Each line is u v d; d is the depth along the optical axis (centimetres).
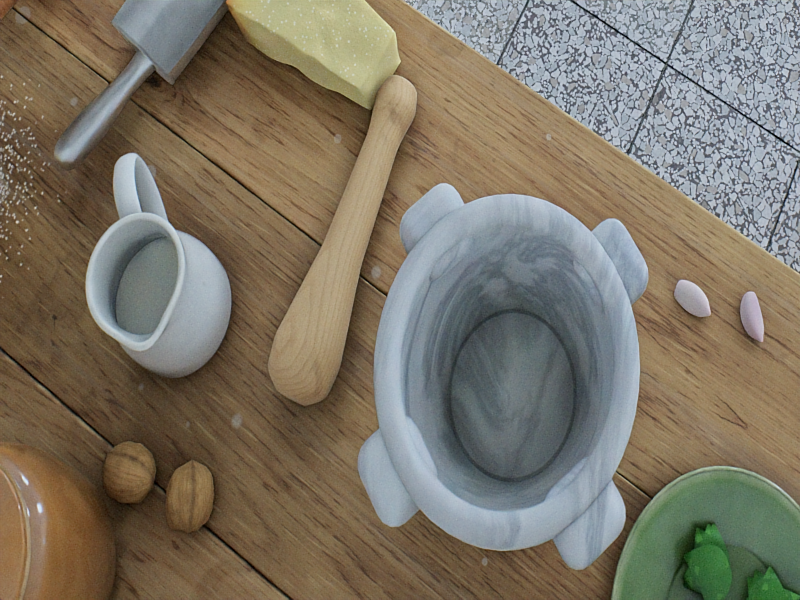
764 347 73.2
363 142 78.3
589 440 64.1
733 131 163.3
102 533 65.2
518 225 63.3
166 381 72.2
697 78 166.4
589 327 66.8
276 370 68.3
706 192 159.8
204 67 80.3
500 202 63.3
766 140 162.8
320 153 78.0
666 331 73.6
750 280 74.9
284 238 75.7
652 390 72.2
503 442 68.5
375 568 68.2
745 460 70.6
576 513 57.3
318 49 75.8
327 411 71.6
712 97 165.2
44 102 79.3
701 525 68.3
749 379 72.5
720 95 165.4
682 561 67.7
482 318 71.1
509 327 71.1
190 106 79.2
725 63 167.3
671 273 75.0
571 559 57.1
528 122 79.0
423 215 63.3
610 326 61.2
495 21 169.6
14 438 70.8
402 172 77.5
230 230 75.9
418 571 68.1
